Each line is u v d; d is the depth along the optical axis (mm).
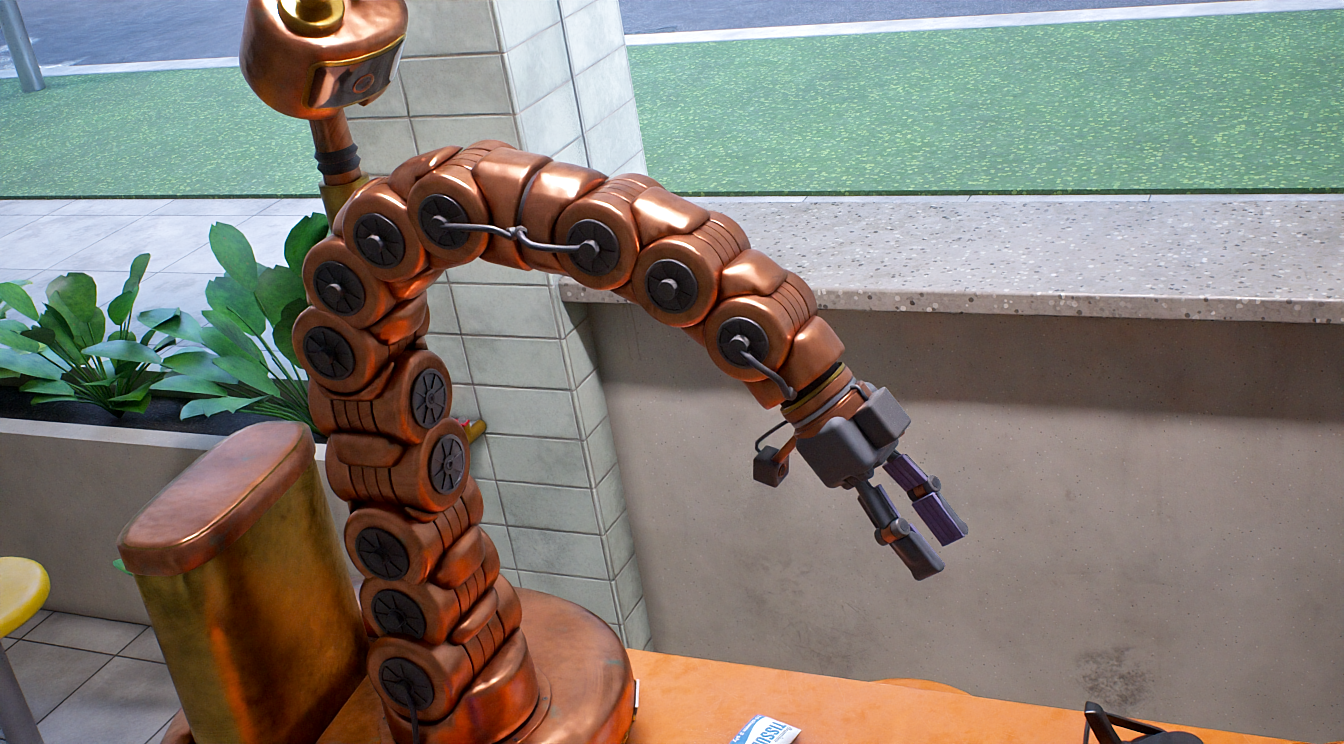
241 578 1447
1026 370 2328
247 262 3097
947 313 2337
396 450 1342
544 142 2450
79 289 3394
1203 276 2136
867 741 1579
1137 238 2296
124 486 3229
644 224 1136
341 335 1289
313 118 1408
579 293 2504
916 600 2619
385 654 1431
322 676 1575
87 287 3397
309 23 1329
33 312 3342
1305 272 2096
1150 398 2266
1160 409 2268
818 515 2619
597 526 2706
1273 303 2042
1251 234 2243
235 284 3207
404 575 1390
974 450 2432
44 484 3340
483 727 1456
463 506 1429
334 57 1348
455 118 2419
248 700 1473
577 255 1155
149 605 1423
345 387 1318
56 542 3423
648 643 2905
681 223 1135
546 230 1158
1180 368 2225
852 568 2643
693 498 2714
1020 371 2333
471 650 1450
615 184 1172
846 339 2431
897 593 2629
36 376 3395
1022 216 2452
